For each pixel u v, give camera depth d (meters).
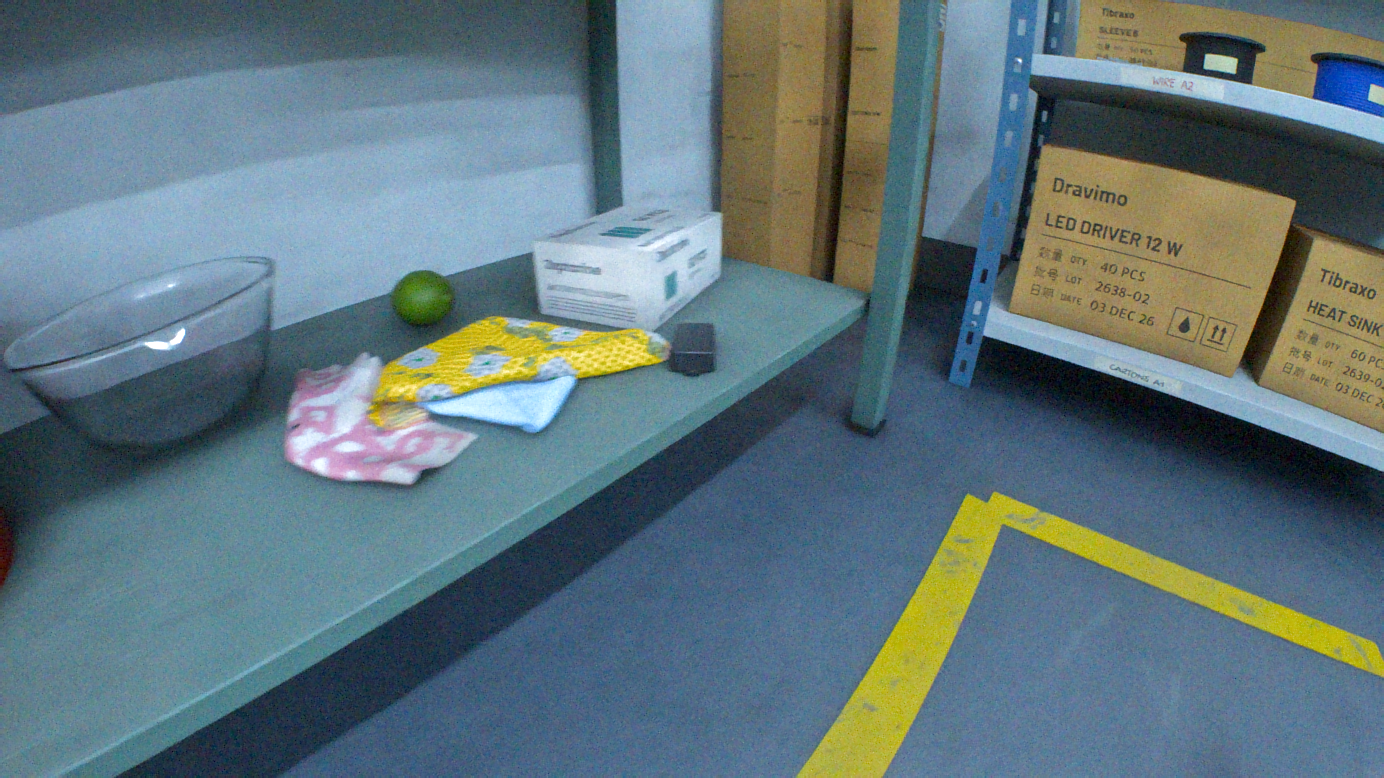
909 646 0.386
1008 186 0.631
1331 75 0.356
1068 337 0.661
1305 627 0.314
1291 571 0.377
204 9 0.390
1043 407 0.714
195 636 0.190
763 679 0.370
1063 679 0.338
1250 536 0.434
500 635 0.401
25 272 0.328
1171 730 0.276
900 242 0.549
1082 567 0.440
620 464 0.348
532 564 0.475
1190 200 0.518
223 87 0.438
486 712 0.337
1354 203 0.542
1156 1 0.573
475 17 0.635
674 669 0.379
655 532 0.518
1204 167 0.724
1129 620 0.375
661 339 0.472
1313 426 0.431
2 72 0.255
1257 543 0.423
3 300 0.314
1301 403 0.475
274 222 0.533
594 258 0.507
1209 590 0.383
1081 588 0.417
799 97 0.942
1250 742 0.245
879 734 0.320
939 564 0.464
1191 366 0.577
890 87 0.916
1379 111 0.321
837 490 0.571
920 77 0.467
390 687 0.345
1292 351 0.476
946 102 1.031
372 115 0.583
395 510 0.289
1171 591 0.392
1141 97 0.552
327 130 0.547
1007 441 0.641
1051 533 0.485
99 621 0.182
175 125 0.412
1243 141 0.658
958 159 1.062
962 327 0.747
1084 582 0.423
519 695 0.352
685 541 0.507
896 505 0.545
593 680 0.368
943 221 1.139
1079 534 0.479
